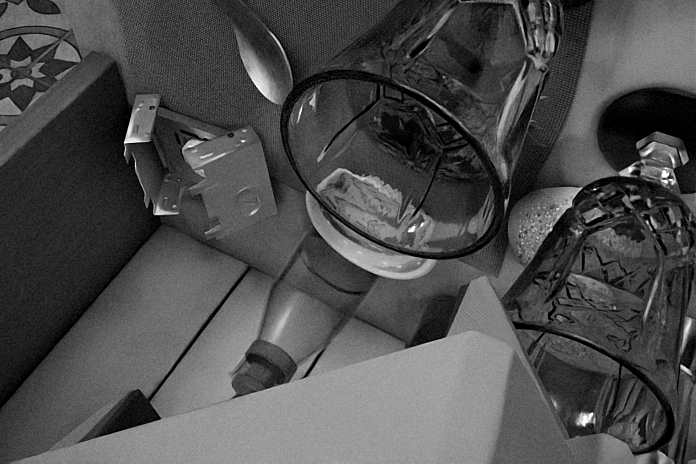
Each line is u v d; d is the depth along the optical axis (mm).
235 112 525
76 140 549
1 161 493
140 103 549
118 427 132
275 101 467
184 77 525
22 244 542
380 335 642
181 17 481
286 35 445
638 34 335
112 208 626
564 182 420
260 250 653
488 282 104
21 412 594
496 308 95
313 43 439
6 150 498
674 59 335
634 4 326
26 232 541
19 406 597
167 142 578
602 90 365
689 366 436
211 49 489
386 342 638
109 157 593
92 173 582
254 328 643
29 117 516
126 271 673
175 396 605
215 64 498
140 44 523
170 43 506
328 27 424
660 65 340
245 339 636
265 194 555
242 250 670
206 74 511
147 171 573
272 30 448
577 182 415
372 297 616
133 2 494
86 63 549
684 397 424
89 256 624
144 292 661
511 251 486
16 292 558
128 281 667
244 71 489
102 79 547
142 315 648
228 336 638
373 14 401
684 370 436
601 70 357
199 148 516
